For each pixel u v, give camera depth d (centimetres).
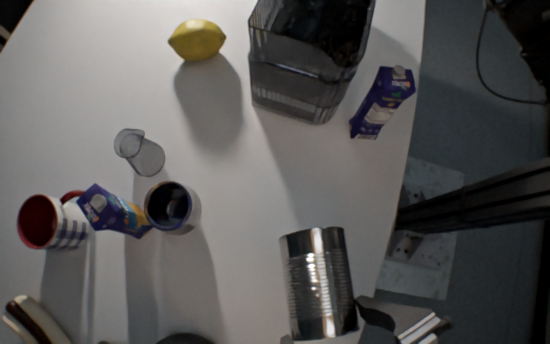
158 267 47.0
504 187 37.1
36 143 52.2
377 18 57.5
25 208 40.7
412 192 78.2
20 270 46.6
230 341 44.3
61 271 46.7
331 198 49.2
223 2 58.6
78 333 44.2
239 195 49.5
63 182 50.4
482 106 136.8
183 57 51.9
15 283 46.1
